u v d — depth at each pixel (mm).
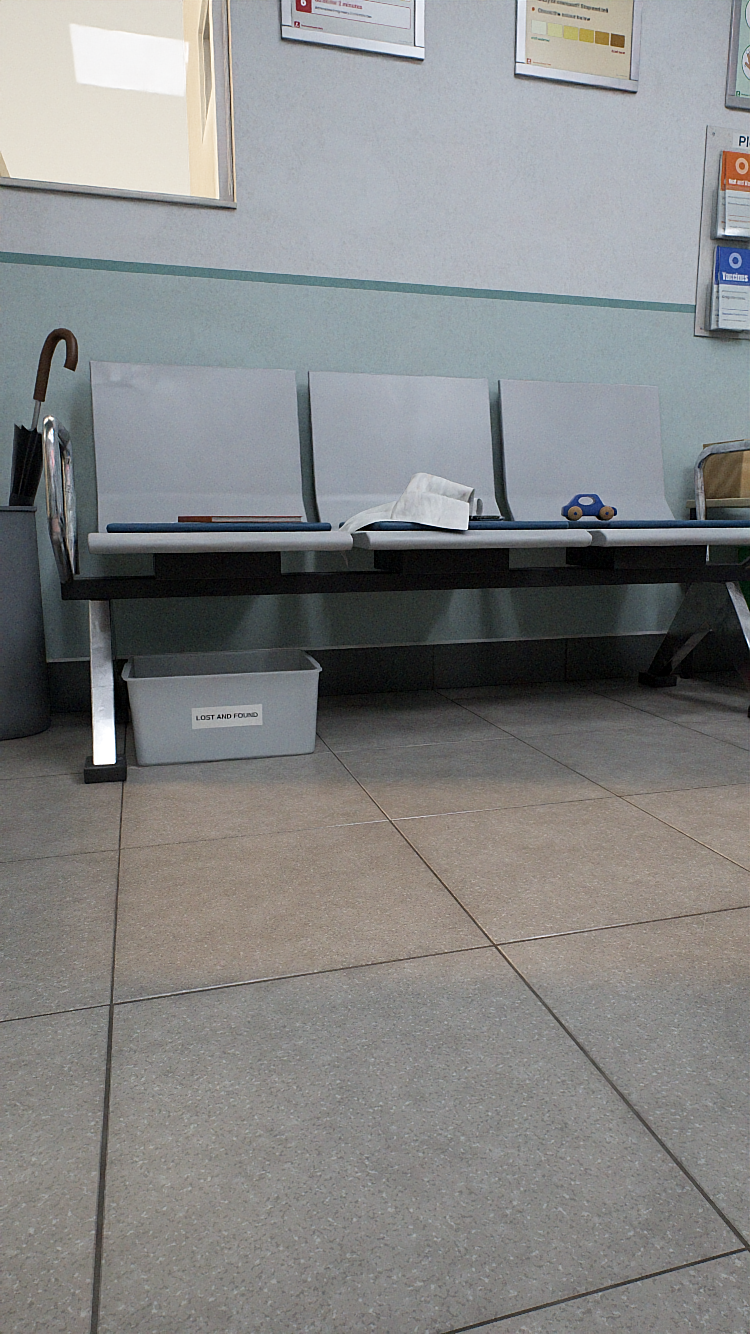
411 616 2200
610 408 2193
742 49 2185
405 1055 716
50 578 1940
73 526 1743
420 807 1330
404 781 1462
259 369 1946
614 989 815
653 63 2130
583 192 2136
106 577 1656
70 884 1055
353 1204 562
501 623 2275
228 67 1905
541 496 2132
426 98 1992
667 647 2216
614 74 2102
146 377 1876
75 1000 800
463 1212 555
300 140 1931
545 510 2111
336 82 1931
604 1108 651
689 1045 729
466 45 1997
